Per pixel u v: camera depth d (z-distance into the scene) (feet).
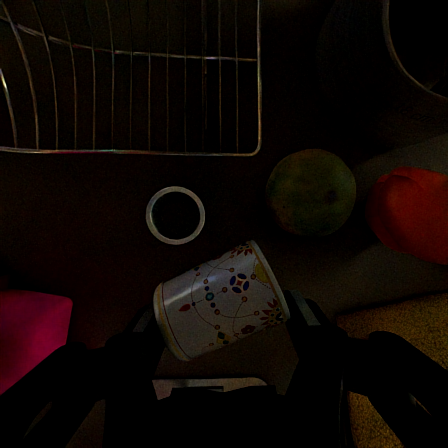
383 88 0.626
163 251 0.802
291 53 0.836
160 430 0.168
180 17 0.792
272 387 0.235
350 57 0.656
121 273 0.789
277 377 0.856
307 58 0.843
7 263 0.749
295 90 0.841
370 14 0.594
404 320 0.890
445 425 0.218
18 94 0.744
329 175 0.638
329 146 0.859
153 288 0.801
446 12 0.868
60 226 0.765
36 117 0.684
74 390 0.286
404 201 0.669
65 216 0.766
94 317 0.782
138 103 0.783
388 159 0.886
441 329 0.907
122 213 0.785
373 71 0.618
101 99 0.770
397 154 0.890
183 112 0.800
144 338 0.338
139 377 0.228
